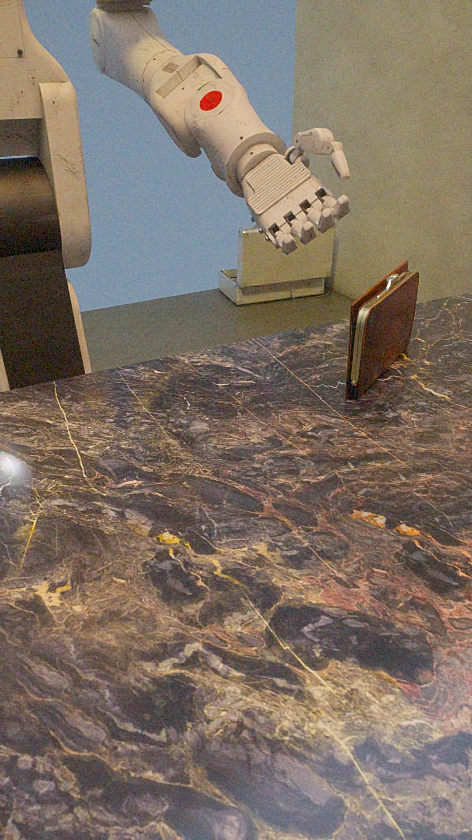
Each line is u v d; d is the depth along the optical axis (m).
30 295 0.857
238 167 0.697
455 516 0.416
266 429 0.515
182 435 0.508
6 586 0.363
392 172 2.554
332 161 0.624
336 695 0.299
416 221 2.504
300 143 0.659
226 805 0.255
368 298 0.546
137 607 0.348
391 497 0.434
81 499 0.434
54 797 0.258
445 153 2.296
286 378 0.598
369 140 2.626
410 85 2.362
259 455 0.481
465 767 0.269
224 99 0.701
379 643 0.326
